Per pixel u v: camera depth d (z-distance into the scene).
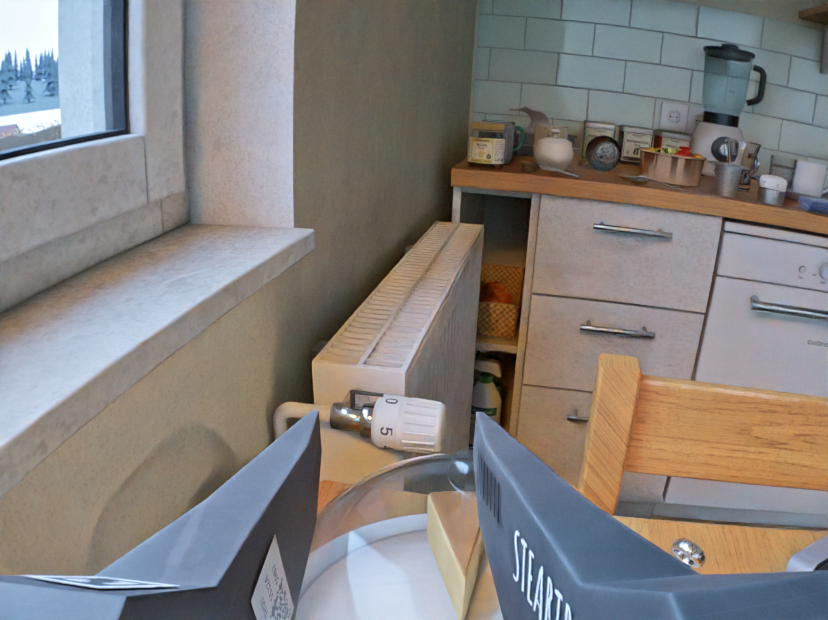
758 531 0.509
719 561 0.473
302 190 0.625
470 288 1.122
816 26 1.540
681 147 1.330
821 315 1.270
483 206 1.853
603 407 0.520
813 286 1.300
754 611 0.051
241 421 0.548
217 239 0.562
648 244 1.318
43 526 0.290
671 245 1.312
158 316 0.379
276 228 0.608
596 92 1.722
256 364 0.569
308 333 0.702
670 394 0.525
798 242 1.274
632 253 1.331
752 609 0.052
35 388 0.281
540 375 1.481
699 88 1.675
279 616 0.093
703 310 1.365
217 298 0.431
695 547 0.417
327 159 0.684
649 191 1.250
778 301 1.331
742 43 1.597
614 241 1.325
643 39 1.636
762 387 1.424
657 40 1.632
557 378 1.479
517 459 0.106
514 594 0.100
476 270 1.199
